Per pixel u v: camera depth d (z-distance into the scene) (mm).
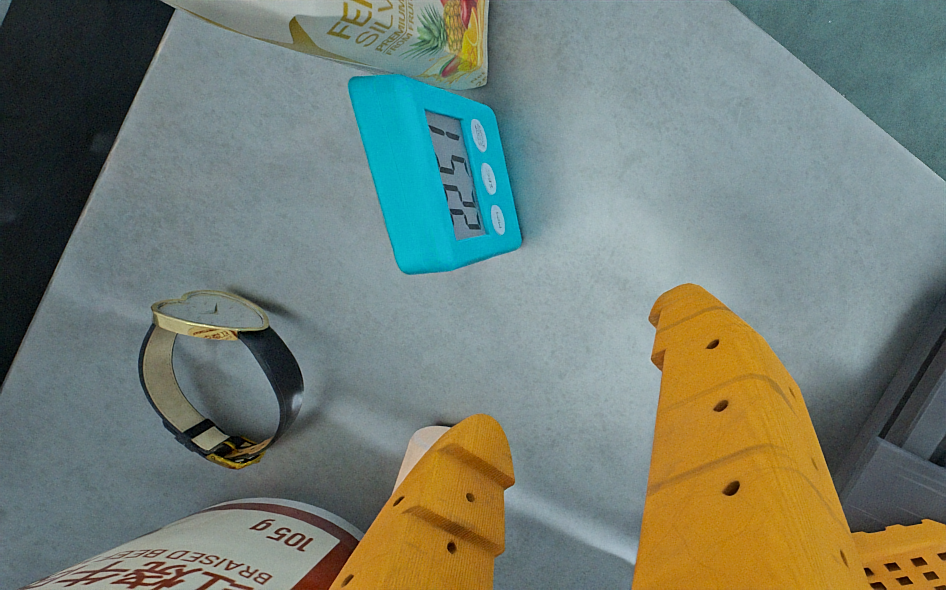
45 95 210
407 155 152
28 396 216
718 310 66
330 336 225
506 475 81
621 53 212
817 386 262
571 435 251
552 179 221
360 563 63
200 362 221
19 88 201
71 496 228
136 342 216
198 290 208
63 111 218
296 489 240
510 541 261
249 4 112
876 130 234
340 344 227
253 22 118
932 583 225
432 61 165
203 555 194
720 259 239
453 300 228
